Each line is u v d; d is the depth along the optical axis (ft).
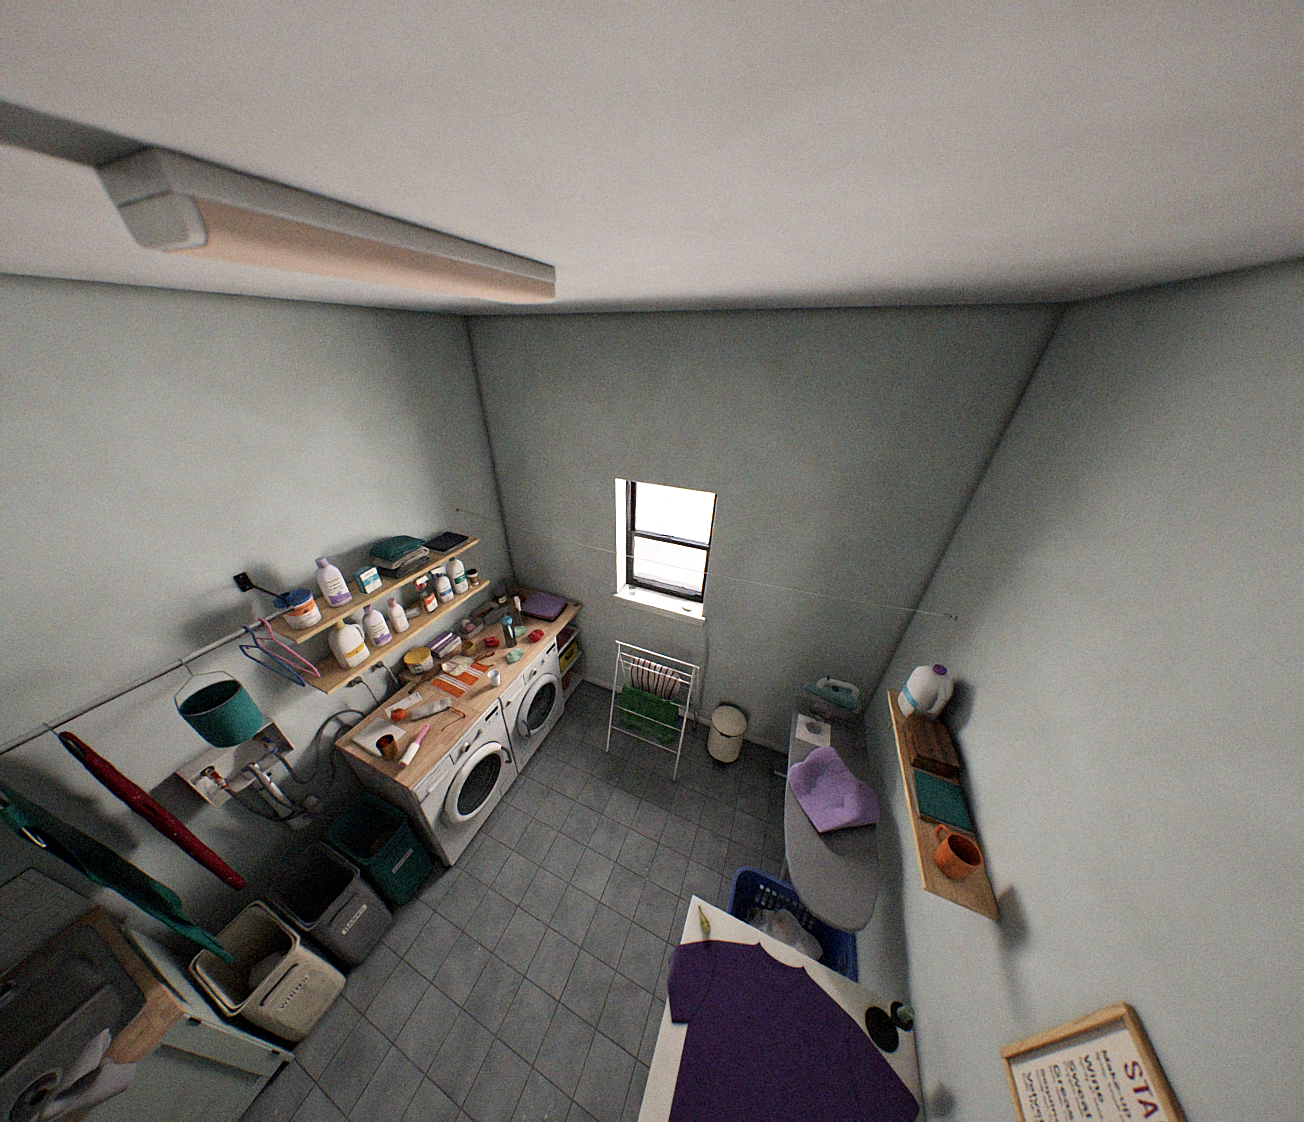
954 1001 3.515
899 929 4.711
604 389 6.974
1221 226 1.652
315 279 3.355
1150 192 1.310
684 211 1.551
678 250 2.183
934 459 5.449
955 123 0.925
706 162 1.137
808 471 6.207
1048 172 1.173
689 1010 4.079
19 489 3.518
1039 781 3.146
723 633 8.487
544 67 0.756
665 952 6.326
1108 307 3.633
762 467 6.474
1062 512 3.604
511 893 6.983
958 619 5.042
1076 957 2.522
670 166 1.165
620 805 8.341
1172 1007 1.982
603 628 10.052
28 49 0.726
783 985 4.245
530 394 7.658
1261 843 1.801
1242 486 2.213
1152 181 1.226
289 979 5.070
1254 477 2.165
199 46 0.713
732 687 9.142
